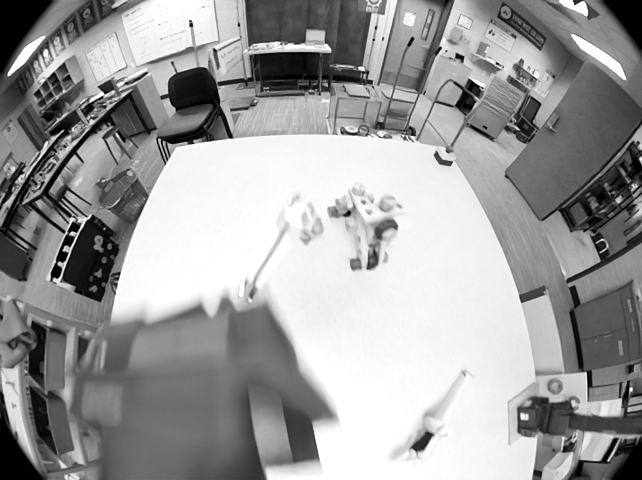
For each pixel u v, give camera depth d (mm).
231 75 2664
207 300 424
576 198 1710
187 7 1292
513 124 3150
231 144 703
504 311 466
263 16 1710
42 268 896
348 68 2368
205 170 625
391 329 432
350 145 744
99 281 968
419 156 764
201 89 1192
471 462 255
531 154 1696
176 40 1739
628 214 1056
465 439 294
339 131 1808
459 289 492
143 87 1486
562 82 1832
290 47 1934
